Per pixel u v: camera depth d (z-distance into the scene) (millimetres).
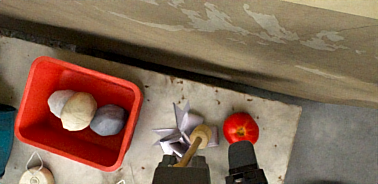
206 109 537
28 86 504
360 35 168
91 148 538
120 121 512
